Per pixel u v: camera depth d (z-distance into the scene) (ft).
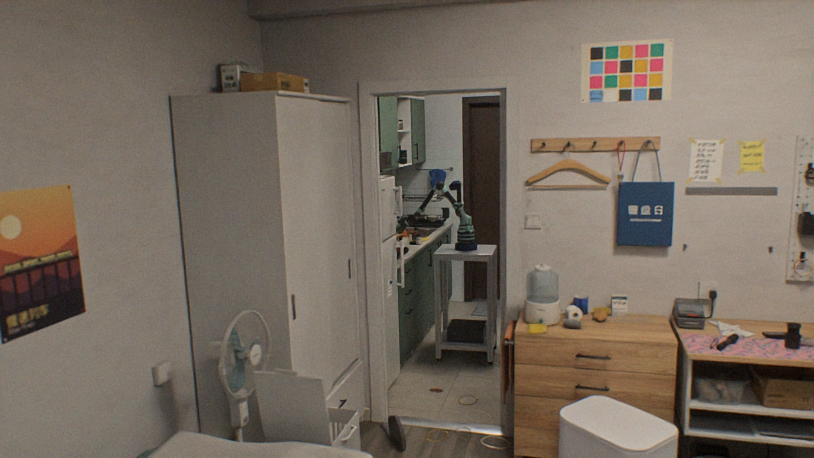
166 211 9.040
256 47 11.477
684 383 9.046
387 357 13.418
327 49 11.317
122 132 8.127
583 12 10.009
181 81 9.321
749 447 10.453
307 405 7.782
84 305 7.543
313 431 7.907
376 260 11.763
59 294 7.169
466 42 10.606
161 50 8.855
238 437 8.835
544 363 9.751
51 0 6.975
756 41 9.399
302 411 7.839
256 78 9.612
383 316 12.075
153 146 8.732
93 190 7.655
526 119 10.549
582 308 10.409
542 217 10.759
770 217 9.762
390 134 16.318
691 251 10.177
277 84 9.556
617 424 8.485
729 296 10.133
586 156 10.381
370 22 11.010
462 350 16.153
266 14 11.053
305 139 9.533
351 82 11.299
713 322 9.904
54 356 7.118
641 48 9.859
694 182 9.985
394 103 16.619
